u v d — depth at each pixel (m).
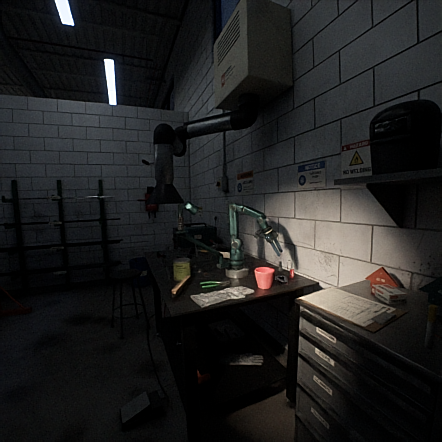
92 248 3.627
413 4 0.871
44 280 3.377
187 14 3.858
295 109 1.591
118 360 1.866
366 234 1.168
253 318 2.333
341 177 1.285
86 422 1.283
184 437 1.206
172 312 0.973
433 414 0.504
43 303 2.975
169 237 4.123
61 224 3.296
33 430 1.212
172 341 1.835
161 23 4.271
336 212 1.338
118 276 2.230
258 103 1.744
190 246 2.748
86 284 3.626
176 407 1.408
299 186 1.611
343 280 1.315
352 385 0.712
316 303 0.877
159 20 4.190
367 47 1.074
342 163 1.272
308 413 0.909
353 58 1.150
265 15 1.458
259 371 1.471
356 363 0.697
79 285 3.584
